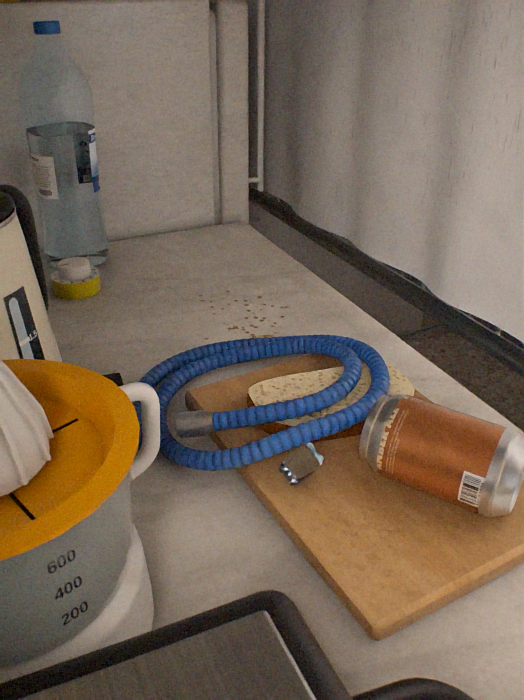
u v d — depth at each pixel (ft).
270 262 3.115
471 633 1.371
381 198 3.223
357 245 3.519
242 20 3.164
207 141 3.371
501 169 2.517
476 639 1.358
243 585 1.485
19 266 1.626
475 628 1.382
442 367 7.743
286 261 3.126
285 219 4.362
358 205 3.436
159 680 0.909
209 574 1.513
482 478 1.471
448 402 2.113
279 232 6.206
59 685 0.902
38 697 0.884
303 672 0.934
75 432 1.229
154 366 2.306
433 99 2.793
